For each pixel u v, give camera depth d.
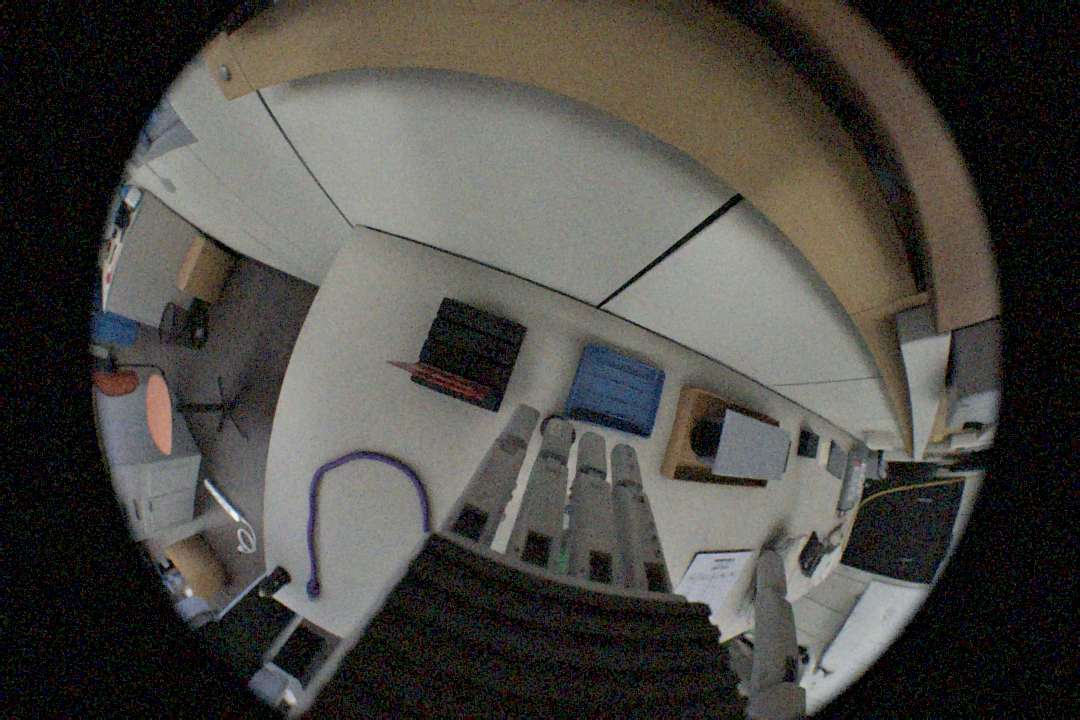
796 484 0.271
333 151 0.107
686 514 0.221
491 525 0.057
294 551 0.126
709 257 0.124
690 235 0.118
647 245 0.137
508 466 0.083
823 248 0.053
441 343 0.197
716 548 0.221
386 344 0.192
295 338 0.825
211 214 0.253
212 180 0.119
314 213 0.201
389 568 0.152
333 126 0.086
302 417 0.161
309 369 0.171
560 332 0.226
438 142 0.100
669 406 0.237
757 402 0.269
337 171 0.129
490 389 0.182
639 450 0.222
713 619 0.199
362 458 0.166
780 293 0.120
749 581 0.223
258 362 0.750
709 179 0.080
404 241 0.210
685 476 0.224
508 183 0.122
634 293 0.196
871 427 0.252
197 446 0.509
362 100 0.071
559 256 0.181
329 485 0.156
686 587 0.203
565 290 0.234
